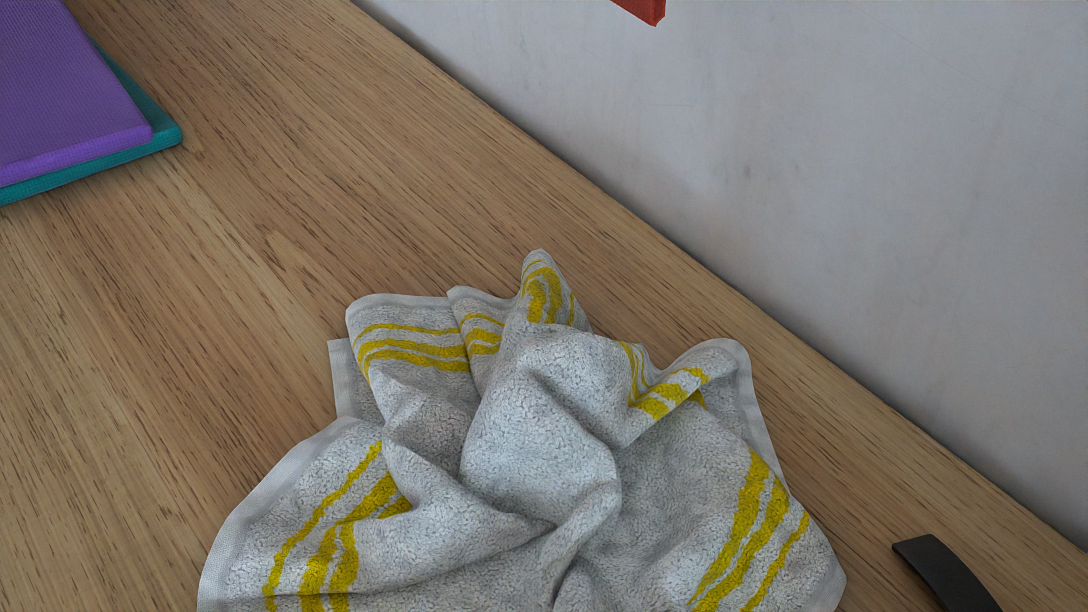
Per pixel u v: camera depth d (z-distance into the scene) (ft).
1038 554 1.522
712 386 1.737
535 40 2.294
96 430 1.689
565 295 1.741
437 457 1.551
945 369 1.691
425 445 1.548
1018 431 1.618
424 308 1.849
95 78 2.352
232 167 2.253
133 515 1.564
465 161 2.276
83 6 2.824
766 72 1.756
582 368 1.480
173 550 1.517
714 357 1.653
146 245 2.049
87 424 1.699
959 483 1.619
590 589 1.399
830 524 1.560
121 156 2.237
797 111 1.733
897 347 1.760
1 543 1.524
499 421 1.438
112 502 1.581
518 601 1.442
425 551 1.407
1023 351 1.550
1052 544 1.535
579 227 2.101
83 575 1.485
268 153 2.294
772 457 1.638
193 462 1.641
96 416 1.712
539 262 1.804
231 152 2.296
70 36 2.501
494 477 1.470
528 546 1.510
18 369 1.791
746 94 1.817
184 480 1.614
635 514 1.549
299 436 1.683
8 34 2.507
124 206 2.145
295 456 1.563
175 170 2.243
